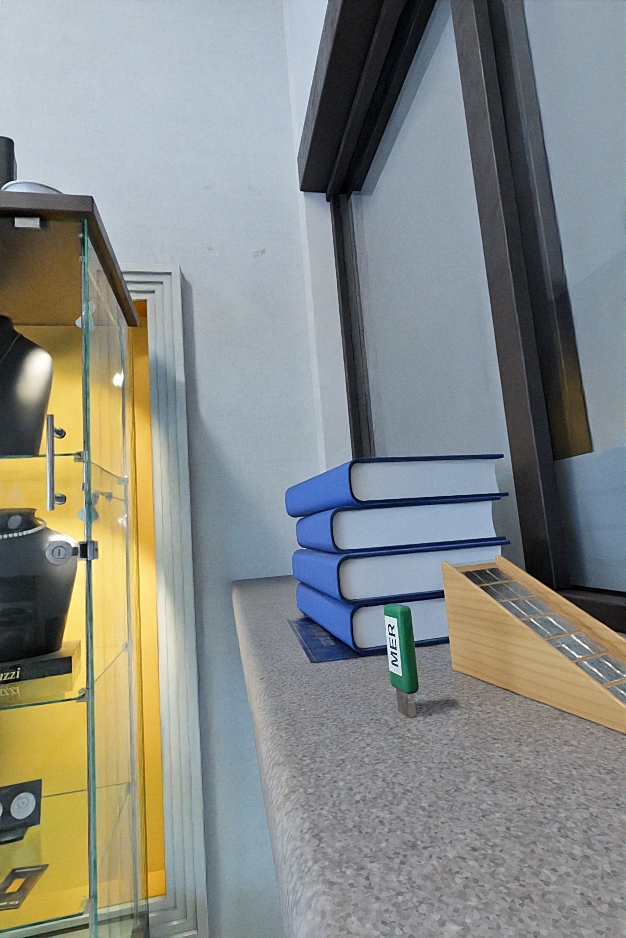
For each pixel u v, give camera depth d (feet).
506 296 1.719
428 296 2.846
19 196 2.307
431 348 2.842
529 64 1.843
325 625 1.519
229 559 3.752
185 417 3.734
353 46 2.876
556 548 1.565
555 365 1.712
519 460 1.693
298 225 4.282
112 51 4.190
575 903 0.409
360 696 0.951
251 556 3.786
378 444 3.689
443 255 2.640
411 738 0.748
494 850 0.482
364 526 1.359
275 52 4.498
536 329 1.802
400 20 2.748
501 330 1.759
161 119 4.184
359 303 3.930
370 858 0.484
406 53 2.863
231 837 3.471
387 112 3.262
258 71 4.434
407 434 3.266
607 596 1.383
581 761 0.640
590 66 1.585
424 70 2.752
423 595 1.299
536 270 1.786
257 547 3.805
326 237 4.061
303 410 4.041
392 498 1.367
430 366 2.867
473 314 2.368
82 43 4.149
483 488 1.464
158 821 3.621
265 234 4.210
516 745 0.699
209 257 4.082
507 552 2.049
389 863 0.475
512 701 0.866
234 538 3.782
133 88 4.177
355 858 0.486
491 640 0.957
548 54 1.772
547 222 1.750
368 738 0.760
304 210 4.068
